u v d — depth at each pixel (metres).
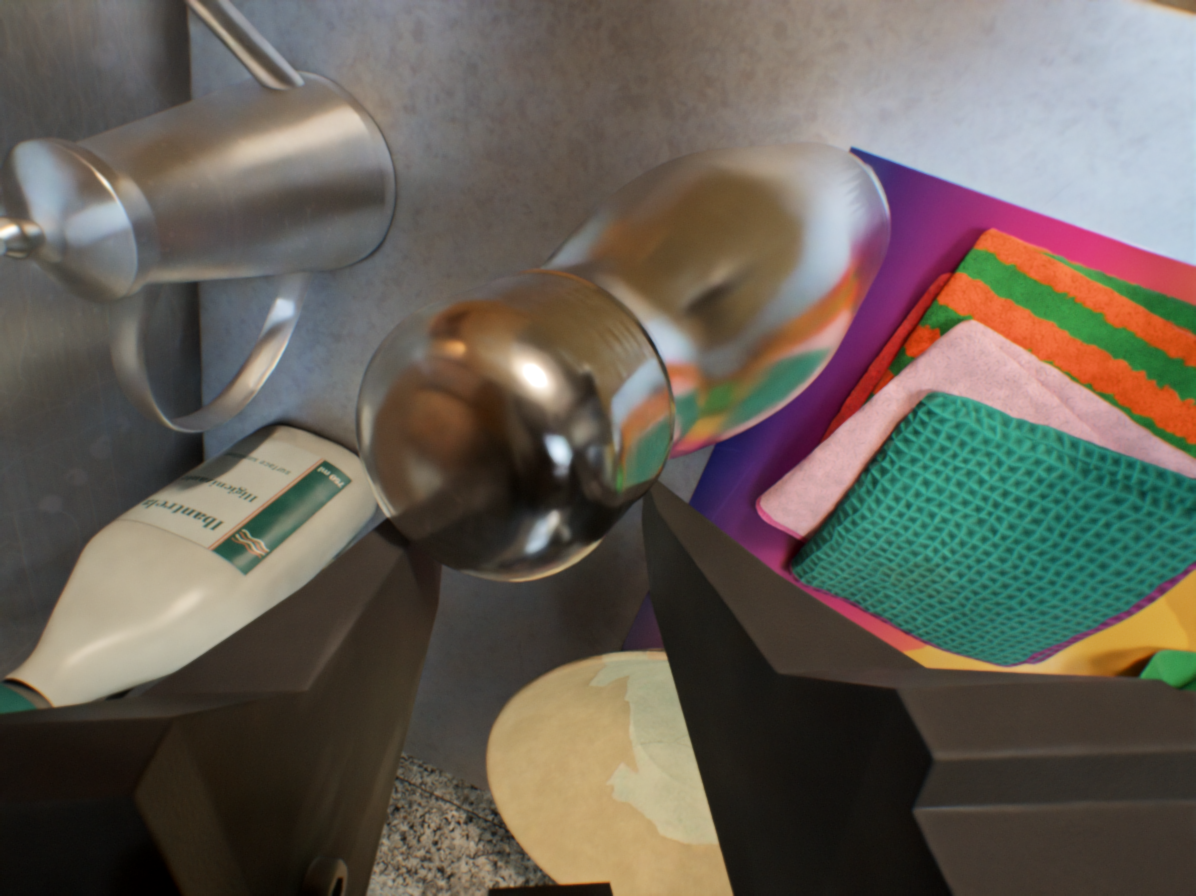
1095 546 0.285
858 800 0.059
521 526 0.084
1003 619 0.321
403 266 0.362
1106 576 0.290
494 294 0.088
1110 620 0.308
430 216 0.345
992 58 0.253
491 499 0.084
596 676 0.398
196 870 0.052
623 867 0.463
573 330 0.086
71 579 0.322
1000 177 0.269
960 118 0.264
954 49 0.255
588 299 0.095
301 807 0.071
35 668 0.285
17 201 0.226
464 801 0.592
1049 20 0.244
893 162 0.274
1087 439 0.277
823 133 0.279
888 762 0.054
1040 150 0.261
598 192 0.316
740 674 0.083
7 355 0.326
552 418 0.080
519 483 0.082
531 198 0.326
